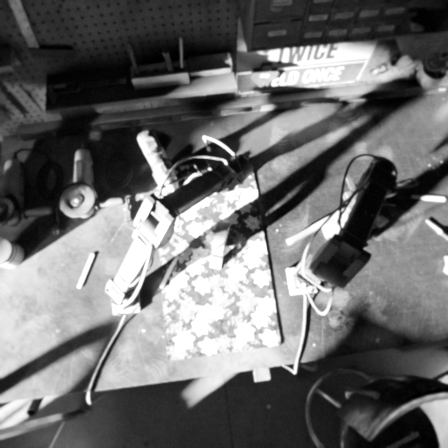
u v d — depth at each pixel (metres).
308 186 1.185
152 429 1.817
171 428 1.819
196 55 1.010
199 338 1.041
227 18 0.902
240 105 1.219
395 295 1.079
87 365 1.023
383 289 1.084
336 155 1.219
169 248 1.121
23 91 1.049
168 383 1.883
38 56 0.915
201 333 1.045
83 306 1.073
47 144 1.237
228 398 1.860
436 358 1.912
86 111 1.186
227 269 1.101
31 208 1.119
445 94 1.293
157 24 0.888
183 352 1.030
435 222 1.147
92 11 0.825
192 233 1.135
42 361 1.026
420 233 1.136
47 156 1.205
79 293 1.085
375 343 1.038
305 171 1.202
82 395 1.866
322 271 0.705
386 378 1.104
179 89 0.987
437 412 1.832
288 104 1.245
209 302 1.071
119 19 0.857
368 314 1.063
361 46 1.054
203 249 1.119
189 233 1.135
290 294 1.081
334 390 1.869
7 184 1.121
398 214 1.155
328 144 1.232
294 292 1.071
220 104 1.221
